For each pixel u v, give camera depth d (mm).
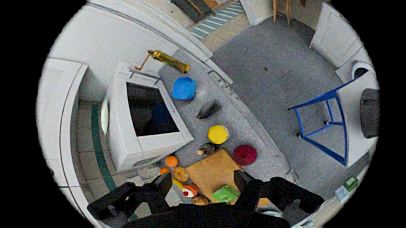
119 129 191
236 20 1261
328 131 645
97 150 295
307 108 825
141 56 410
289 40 878
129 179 330
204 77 401
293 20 754
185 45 497
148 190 54
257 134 298
